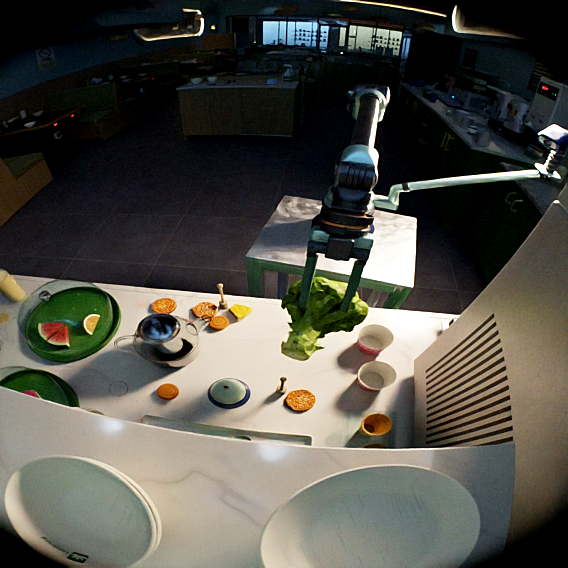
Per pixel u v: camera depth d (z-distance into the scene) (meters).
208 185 2.775
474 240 2.151
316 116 4.224
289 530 0.184
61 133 3.015
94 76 4.310
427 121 2.588
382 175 2.976
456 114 2.027
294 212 1.101
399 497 0.207
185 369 0.729
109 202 2.630
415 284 2.033
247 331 0.802
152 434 0.255
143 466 0.233
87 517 0.175
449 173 2.186
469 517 0.177
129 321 0.813
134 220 2.441
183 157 3.192
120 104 3.648
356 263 0.479
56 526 0.155
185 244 2.248
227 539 0.189
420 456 0.241
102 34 3.733
